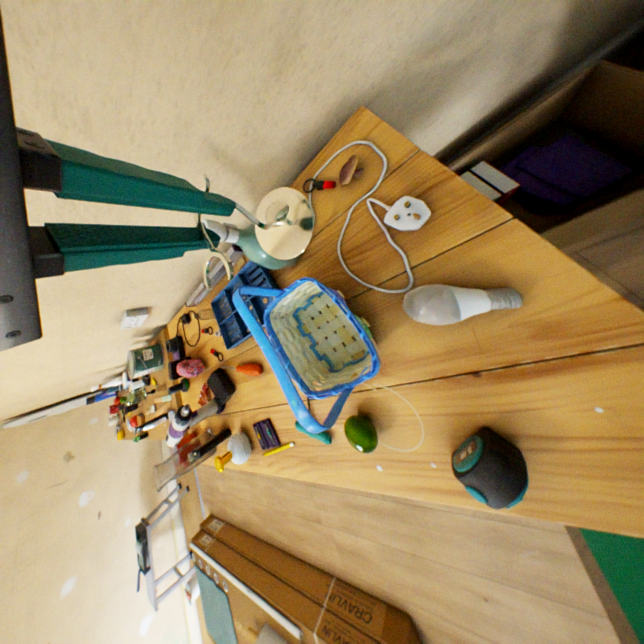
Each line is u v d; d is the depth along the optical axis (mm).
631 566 289
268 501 1462
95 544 2052
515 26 381
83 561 1960
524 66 474
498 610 683
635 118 467
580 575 577
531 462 230
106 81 248
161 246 133
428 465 295
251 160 422
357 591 995
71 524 2036
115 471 2411
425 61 375
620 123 495
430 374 295
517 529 658
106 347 1120
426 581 819
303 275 461
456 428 274
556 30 421
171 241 138
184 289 843
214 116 325
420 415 303
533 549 635
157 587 2125
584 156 553
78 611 1809
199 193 127
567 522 212
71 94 247
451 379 279
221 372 660
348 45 308
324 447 414
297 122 386
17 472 2022
